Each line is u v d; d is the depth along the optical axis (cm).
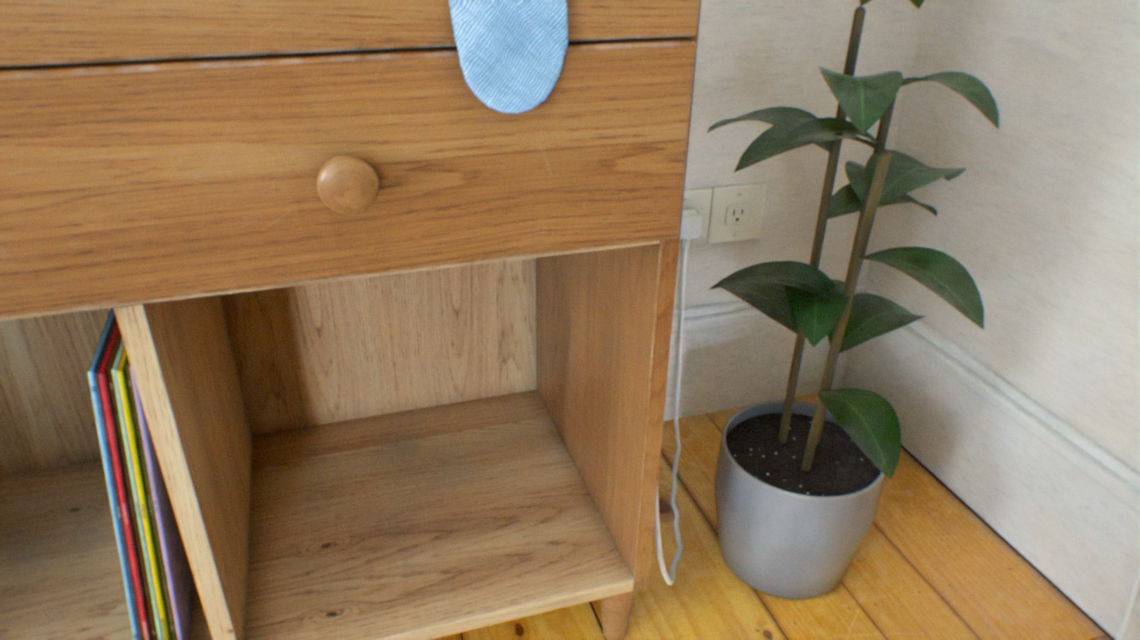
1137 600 86.4
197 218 50.6
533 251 58.9
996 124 67.7
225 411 83.4
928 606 93.6
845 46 105.5
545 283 100.3
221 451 77.3
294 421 103.9
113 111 46.3
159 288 51.9
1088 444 90.3
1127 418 86.5
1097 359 89.1
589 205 58.5
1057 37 88.2
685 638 89.3
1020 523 100.7
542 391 109.8
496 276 102.7
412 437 103.0
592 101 54.8
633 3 52.4
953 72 72.0
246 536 85.3
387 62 49.6
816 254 82.7
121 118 46.6
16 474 95.5
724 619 91.7
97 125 46.4
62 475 95.5
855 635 89.9
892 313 84.4
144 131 47.3
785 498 85.4
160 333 58.2
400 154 52.5
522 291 104.9
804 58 104.5
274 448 100.6
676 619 91.6
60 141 46.2
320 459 98.9
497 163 54.9
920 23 107.3
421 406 108.7
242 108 48.3
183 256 51.4
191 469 62.1
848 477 89.6
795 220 116.5
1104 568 89.9
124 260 50.4
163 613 69.5
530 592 80.9
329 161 49.2
